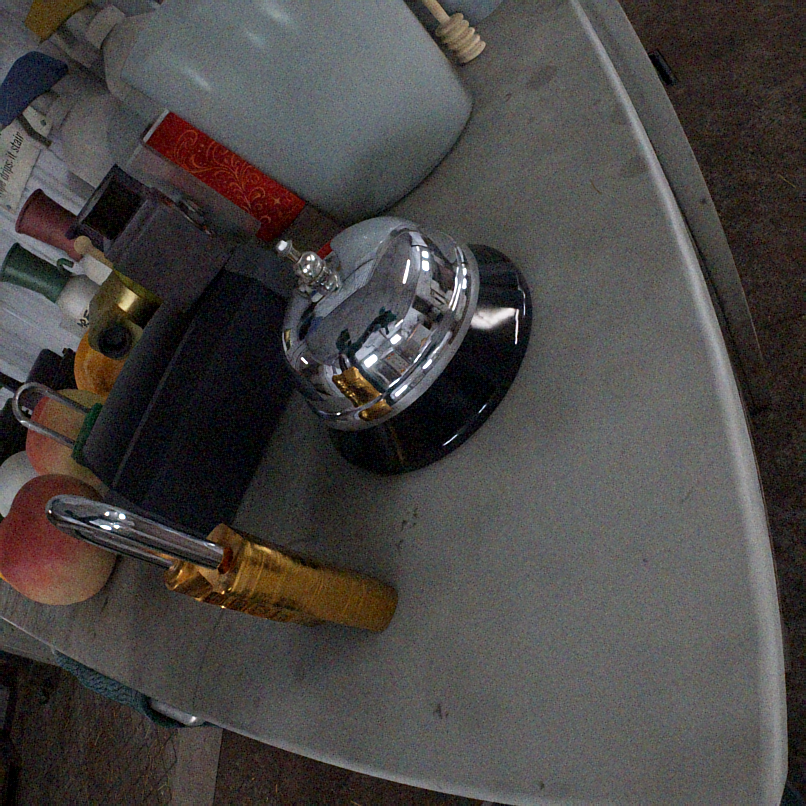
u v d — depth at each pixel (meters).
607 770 0.079
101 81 0.446
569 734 0.087
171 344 0.208
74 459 0.305
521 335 0.140
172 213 0.181
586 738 0.085
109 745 1.913
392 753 0.110
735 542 0.084
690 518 0.092
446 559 0.128
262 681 0.151
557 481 0.117
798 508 0.744
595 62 0.184
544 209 0.163
